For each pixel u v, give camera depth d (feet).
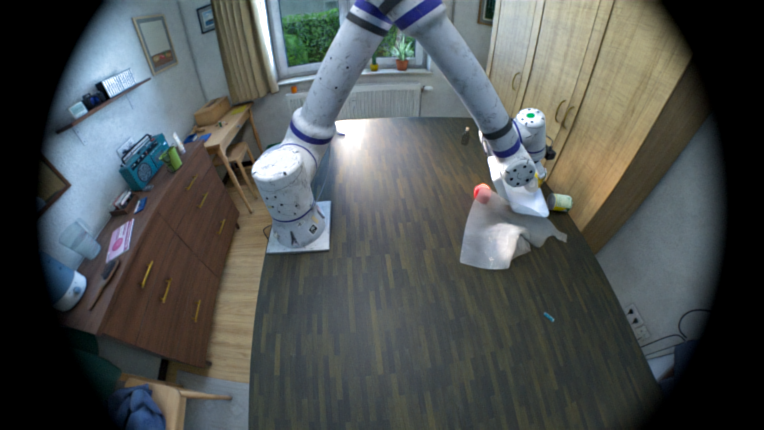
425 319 2.002
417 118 4.780
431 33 1.224
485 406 1.379
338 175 3.443
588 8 1.759
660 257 2.337
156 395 1.624
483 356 1.707
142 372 2.279
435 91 6.743
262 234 5.586
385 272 2.359
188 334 2.729
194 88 4.929
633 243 2.993
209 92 5.492
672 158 1.928
